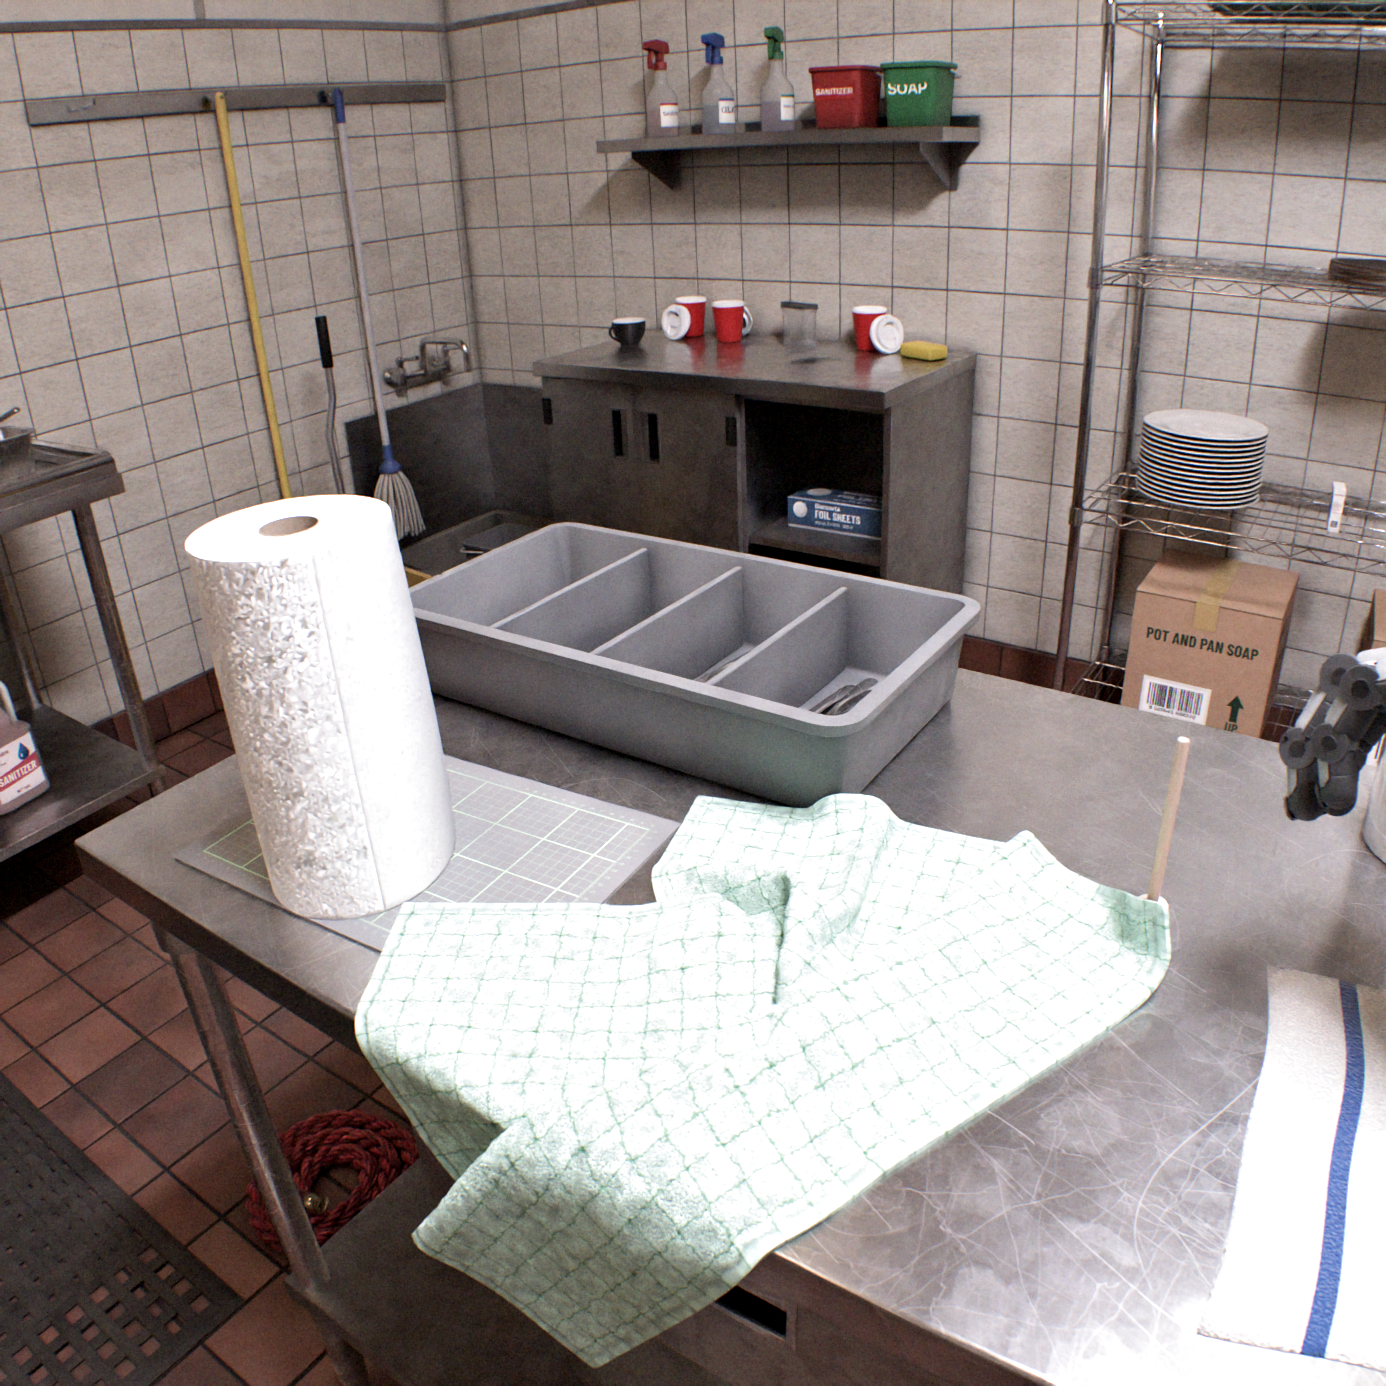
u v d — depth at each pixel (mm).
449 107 3341
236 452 3032
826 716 852
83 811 2183
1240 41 2082
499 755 1026
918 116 2392
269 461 3133
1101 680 2872
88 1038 1966
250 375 3008
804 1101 612
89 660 2797
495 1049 682
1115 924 748
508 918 798
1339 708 561
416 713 797
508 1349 1148
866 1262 539
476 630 1033
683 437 2717
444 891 837
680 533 2845
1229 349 2384
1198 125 2222
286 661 713
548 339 3522
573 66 3051
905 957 709
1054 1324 498
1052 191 2467
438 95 3273
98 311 2588
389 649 756
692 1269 574
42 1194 1630
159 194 2638
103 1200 1625
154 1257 1538
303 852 783
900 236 2729
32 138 2332
